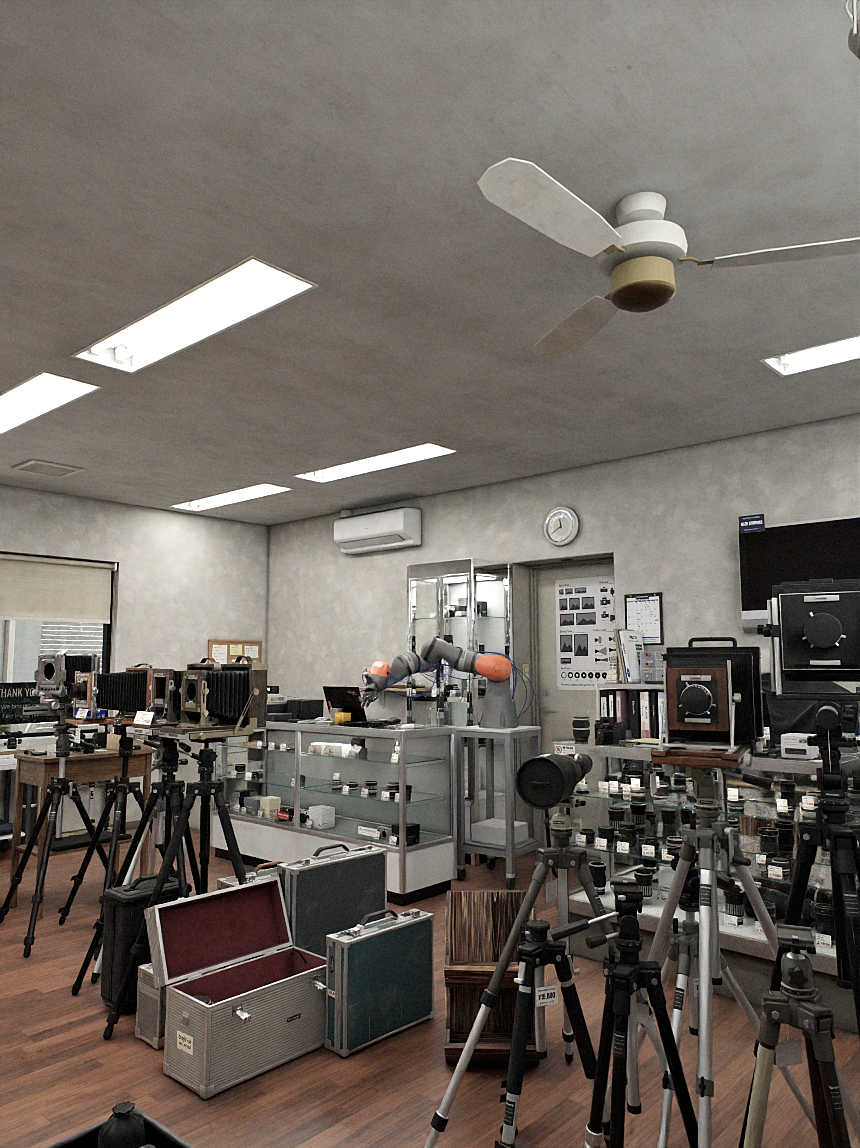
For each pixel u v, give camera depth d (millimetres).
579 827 2297
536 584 5893
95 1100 2448
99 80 1861
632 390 3930
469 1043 2167
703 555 4820
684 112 1969
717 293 2915
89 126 2017
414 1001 2919
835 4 1661
